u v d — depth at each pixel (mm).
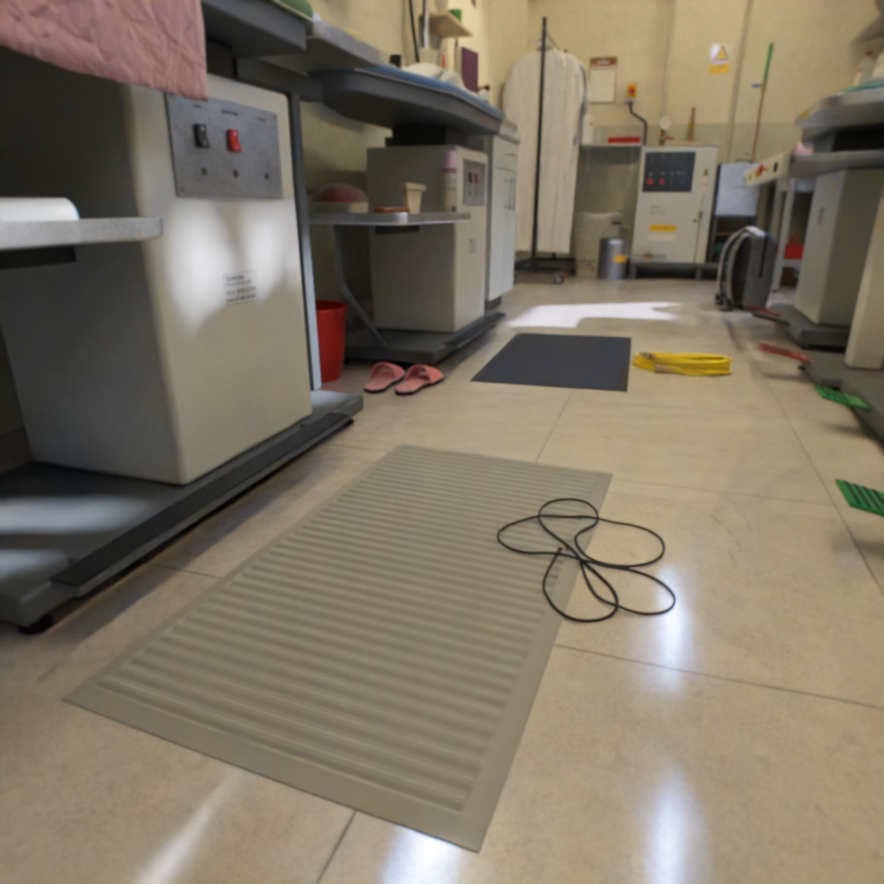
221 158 1118
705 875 549
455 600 925
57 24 735
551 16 5237
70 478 1180
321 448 1545
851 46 4728
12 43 690
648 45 5093
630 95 5193
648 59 5125
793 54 4829
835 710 730
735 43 4912
